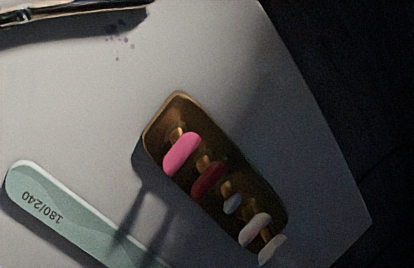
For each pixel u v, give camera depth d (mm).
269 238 297
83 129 260
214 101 258
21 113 249
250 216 286
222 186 282
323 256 344
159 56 239
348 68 1100
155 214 301
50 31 224
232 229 306
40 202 279
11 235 298
